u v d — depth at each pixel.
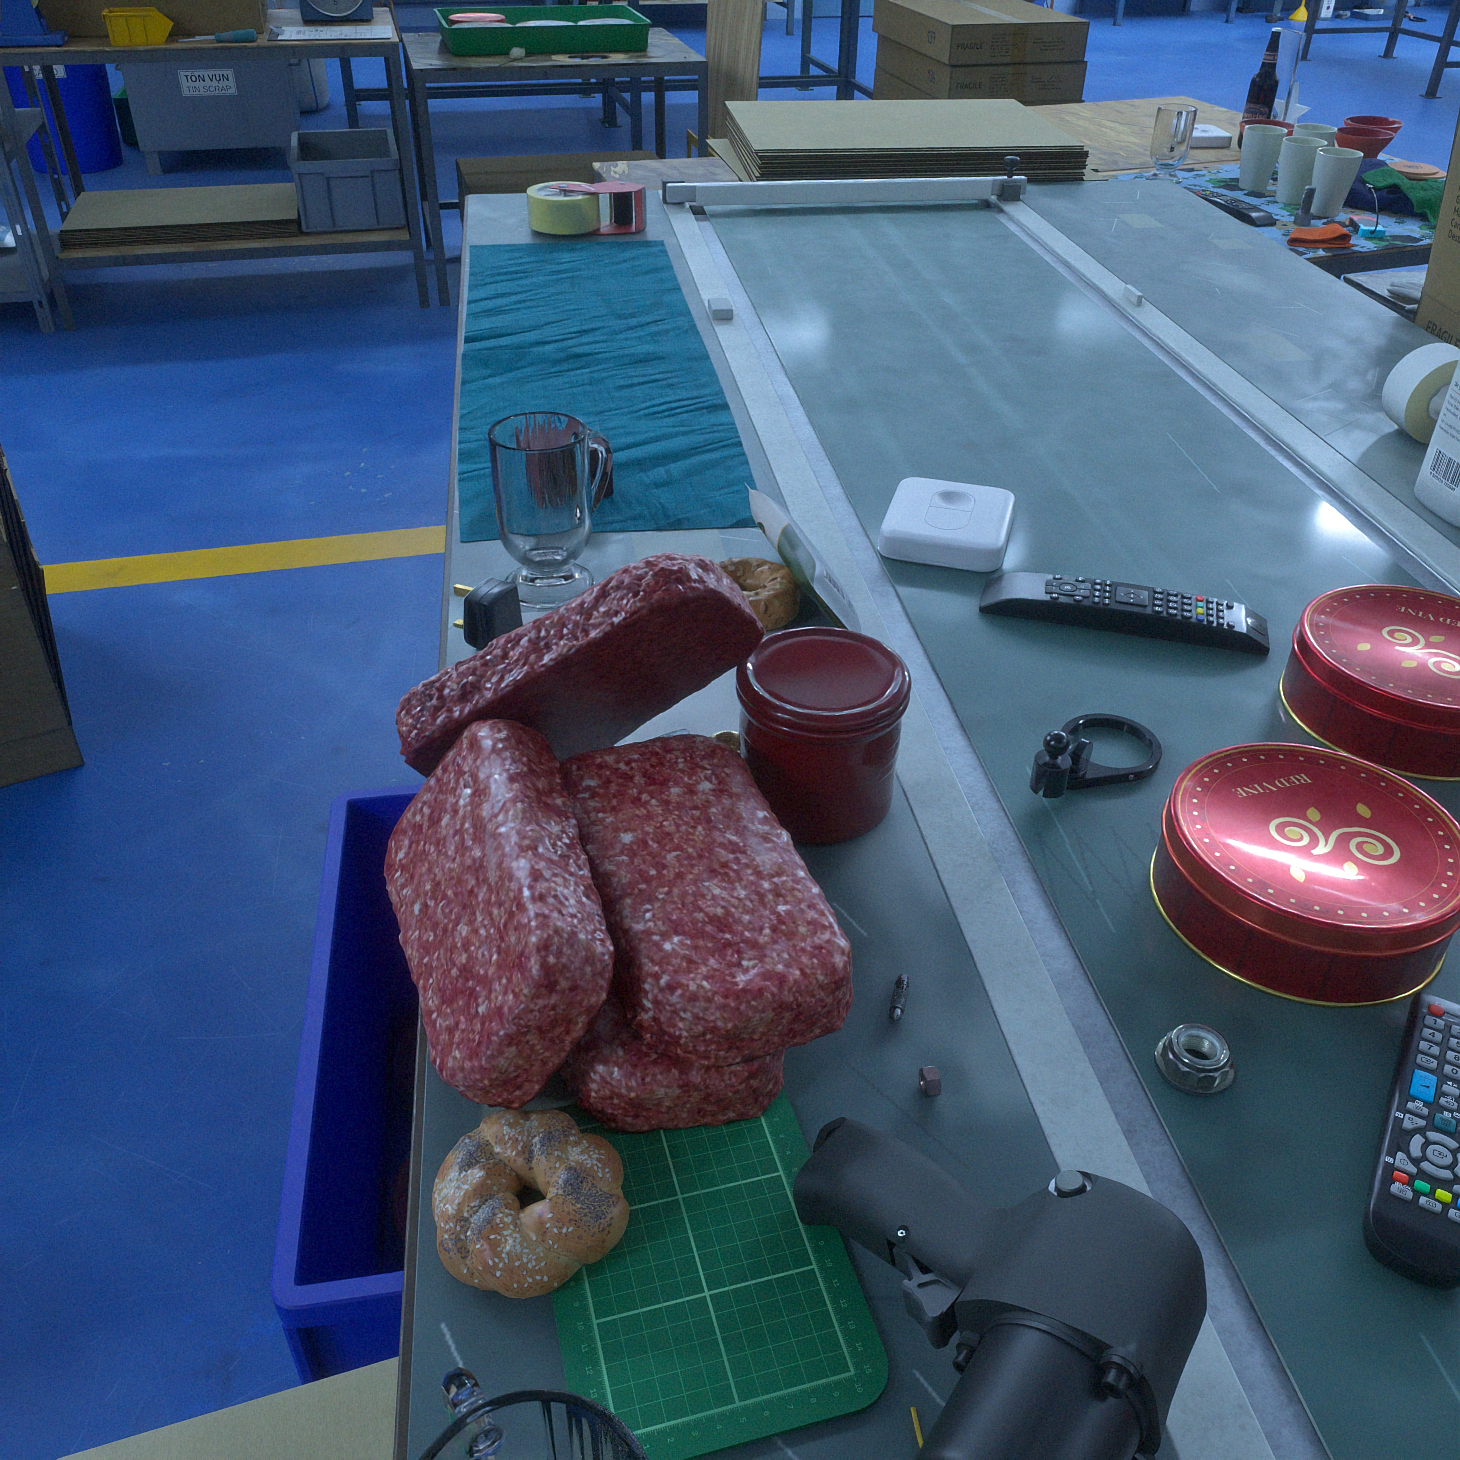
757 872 0.676
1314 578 1.121
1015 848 0.834
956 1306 0.504
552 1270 0.562
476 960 0.631
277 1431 0.789
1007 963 0.741
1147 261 1.852
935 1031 0.699
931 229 1.987
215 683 2.289
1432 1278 0.580
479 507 1.191
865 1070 0.677
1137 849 0.830
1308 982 0.718
